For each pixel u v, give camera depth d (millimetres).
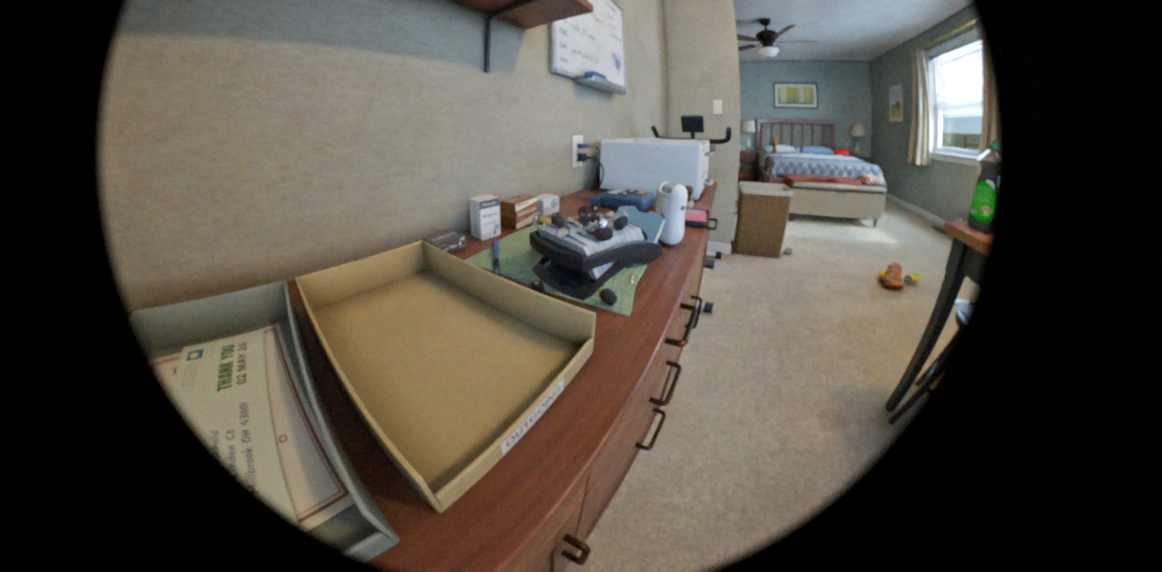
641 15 1617
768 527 210
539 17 657
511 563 55
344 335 227
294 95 323
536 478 113
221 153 237
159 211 159
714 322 1175
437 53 532
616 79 1257
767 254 1776
